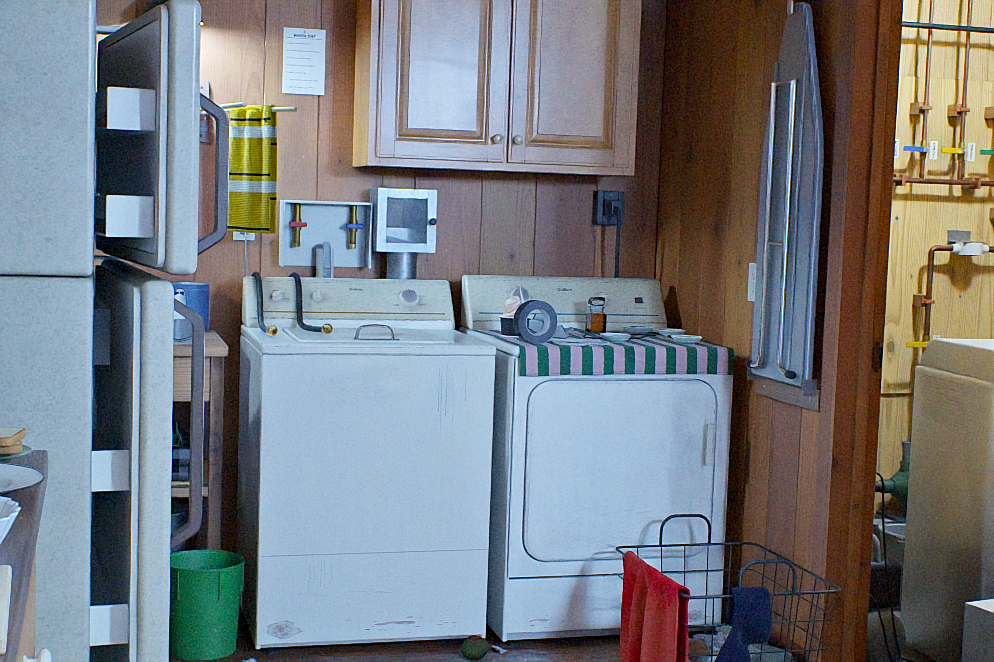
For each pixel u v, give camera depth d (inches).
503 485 171.25
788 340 161.45
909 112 214.73
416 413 167.11
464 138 185.39
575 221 203.21
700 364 173.56
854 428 155.78
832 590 151.77
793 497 165.44
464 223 199.04
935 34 215.19
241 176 181.49
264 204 178.69
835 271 155.02
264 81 190.26
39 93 92.19
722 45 185.49
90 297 94.31
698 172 192.52
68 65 92.49
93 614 98.26
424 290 188.83
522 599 171.24
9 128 91.92
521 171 188.24
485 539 170.74
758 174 175.10
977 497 161.85
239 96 189.52
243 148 181.13
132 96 95.82
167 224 95.38
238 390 193.07
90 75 92.95
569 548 171.68
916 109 212.87
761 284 166.26
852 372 155.08
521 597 171.18
